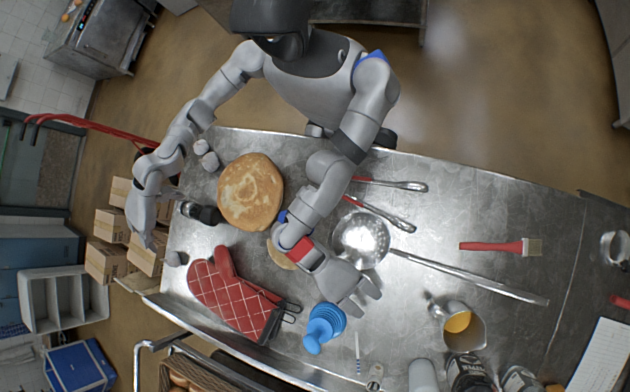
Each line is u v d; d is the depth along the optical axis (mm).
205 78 1980
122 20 1903
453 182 582
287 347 701
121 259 1656
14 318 1653
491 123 1288
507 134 1255
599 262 434
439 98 1393
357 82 422
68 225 2612
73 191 2662
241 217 717
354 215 641
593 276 438
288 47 402
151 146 1915
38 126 871
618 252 410
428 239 597
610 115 979
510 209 533
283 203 724
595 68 1001
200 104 539
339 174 437
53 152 2355
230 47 1917
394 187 623
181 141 492
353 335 643
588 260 448
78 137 2623
